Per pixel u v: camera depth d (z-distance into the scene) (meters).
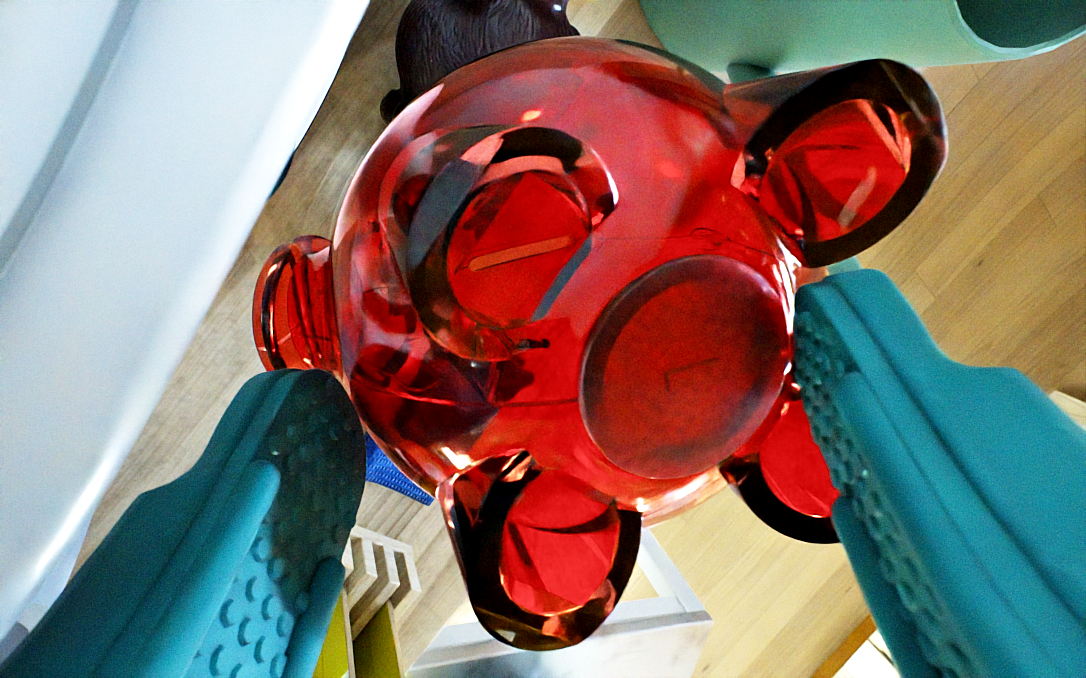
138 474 0.330
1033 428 0.060
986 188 1.778
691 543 1.954
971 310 1.980
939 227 1.777
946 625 0.062
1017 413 0.062
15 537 0.052
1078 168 1.867
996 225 1.856
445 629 0.601
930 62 0.229
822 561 2.261
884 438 0.064
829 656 2.547
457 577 0.441
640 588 1.951
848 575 2.362
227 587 0.073
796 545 2.163
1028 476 0.057
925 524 0.056
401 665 0.342
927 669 0.067
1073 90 1.729
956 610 0.052
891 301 0.080
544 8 0.242
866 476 0.076
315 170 0.301
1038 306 2.087
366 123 0.301
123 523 0.079
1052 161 1.820
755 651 2.341
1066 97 1.732
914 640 0.069
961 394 0.065
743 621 2.233
